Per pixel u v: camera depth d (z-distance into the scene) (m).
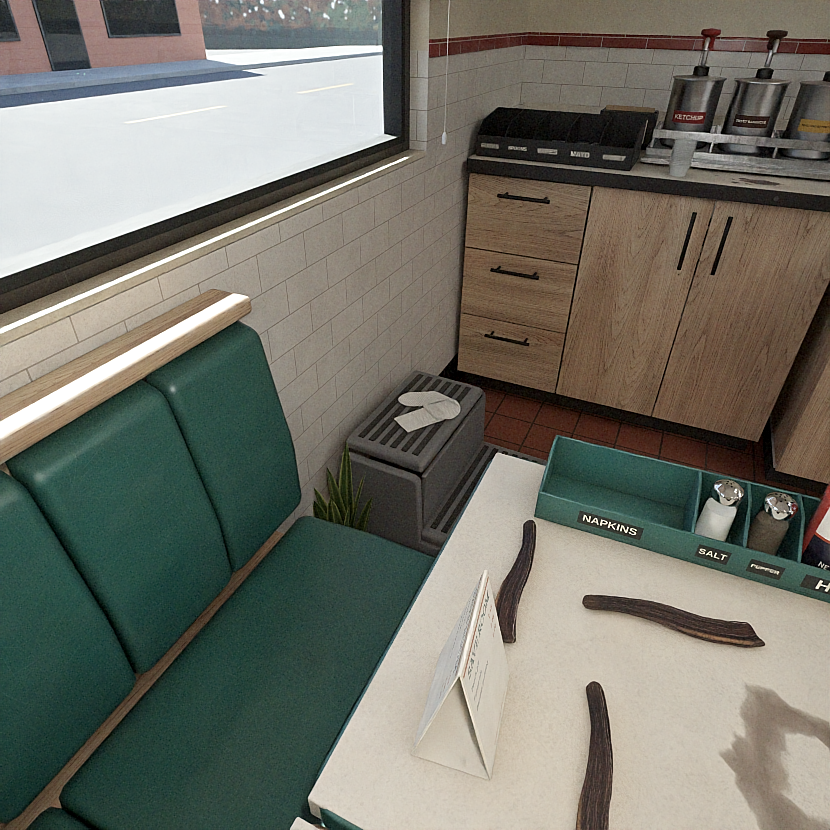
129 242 0.859
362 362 1.566
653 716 0.530
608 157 1.709
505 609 0.613
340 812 0.464
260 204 1.107
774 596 0.642
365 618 0.941
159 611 0.824
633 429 2.166
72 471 0.680
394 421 1.493
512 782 0.484
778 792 0.480
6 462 0.653
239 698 0.829
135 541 0.767
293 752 0.770
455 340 2.268
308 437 1.399
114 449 0.727
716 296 1.758
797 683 0.558
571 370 2.094
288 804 0.721
